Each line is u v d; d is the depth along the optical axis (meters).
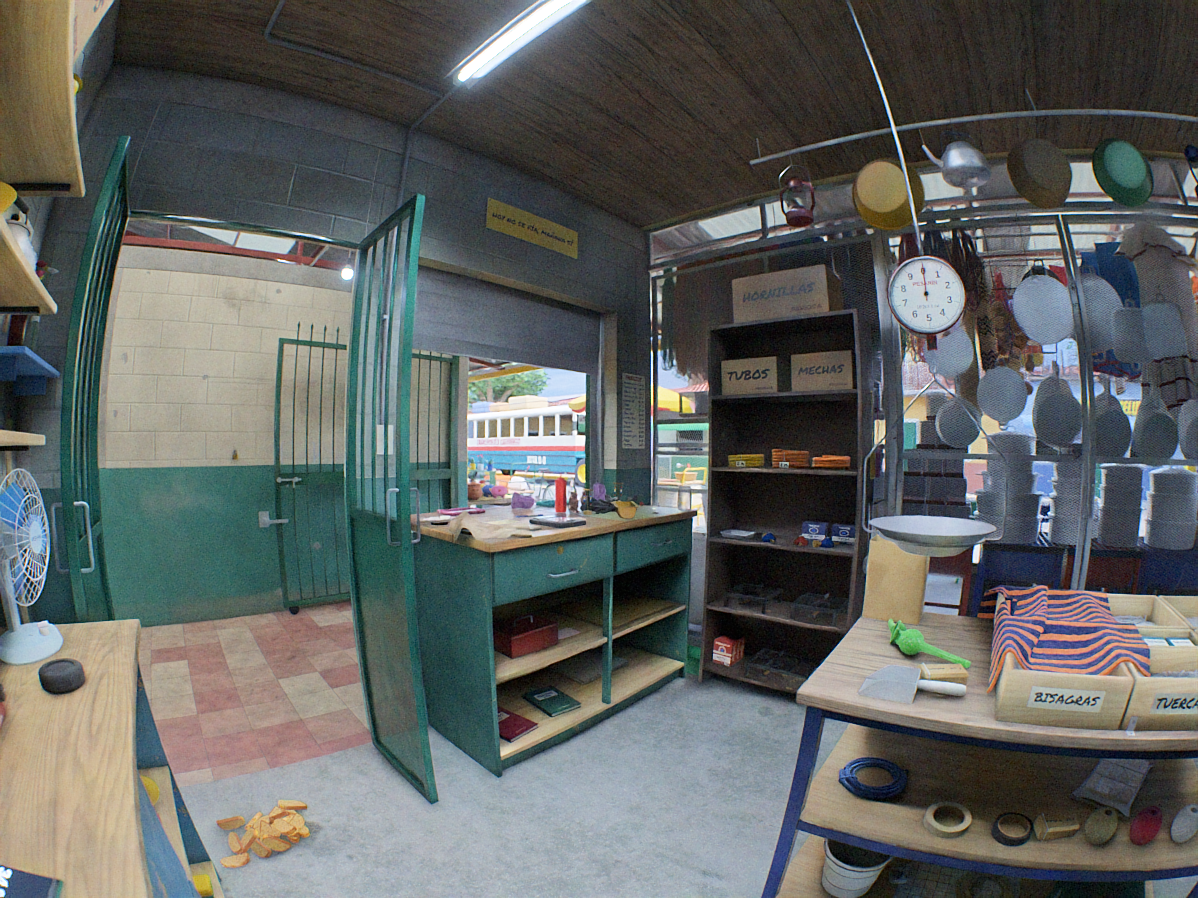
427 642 1.933
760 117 1.744
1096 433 1.442
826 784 0.923
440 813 1.389
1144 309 1.183
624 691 2.230
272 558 3.260
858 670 0.893
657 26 1.249
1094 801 0.520
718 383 2.499
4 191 0.310
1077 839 0.449
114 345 2.290
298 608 3.271
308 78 1.333
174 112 1.056
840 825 0.771
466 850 1.215
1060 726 0.499
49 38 0.180
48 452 0.919
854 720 0.778
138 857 0.232
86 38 0.277
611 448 2.930
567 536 1.846
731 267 2.737
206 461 2.880
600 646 2.814
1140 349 1.244
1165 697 0.354
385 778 1.548
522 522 2.063
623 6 1.156
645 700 2.317
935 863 0.607
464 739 1.784
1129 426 1.302
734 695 2.320
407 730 1.506
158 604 2.563
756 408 2.579
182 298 2.643
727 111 1.733
